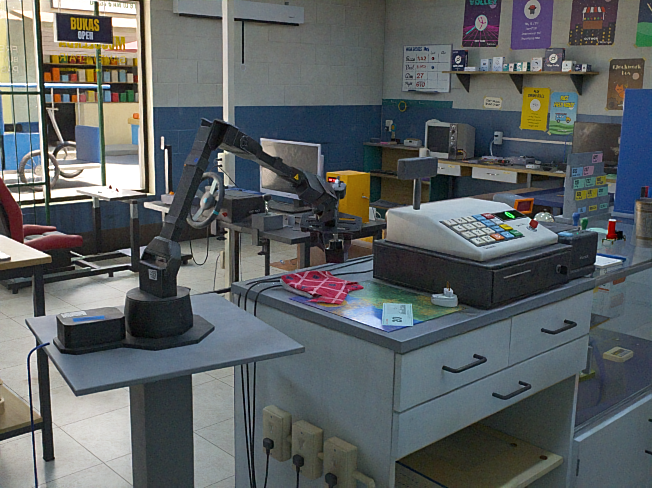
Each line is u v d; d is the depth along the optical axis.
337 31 7.664
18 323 4.459
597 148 6.286
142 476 1.527
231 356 1.382
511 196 2.279
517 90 7.027
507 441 2.230
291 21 7.127
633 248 2.966
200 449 2.980
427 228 1.819
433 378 1.593
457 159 7.130
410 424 1.564
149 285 1.480
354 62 7.898
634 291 2.986
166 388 1.486
